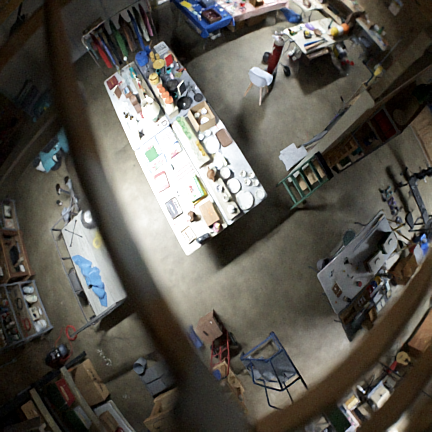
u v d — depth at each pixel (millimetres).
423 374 349
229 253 3624
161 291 415
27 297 3259
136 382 3356
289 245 3637
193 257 3617
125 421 3145
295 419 346
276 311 3517
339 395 333
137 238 440
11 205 3622
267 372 2948
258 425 391
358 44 4160
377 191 3750
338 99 3967
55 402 2203
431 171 2971
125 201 3719
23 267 3317
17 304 2925
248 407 3311
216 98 3935
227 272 3591
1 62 511
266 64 4042
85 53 4164
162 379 3374
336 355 3406
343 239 3633
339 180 3764
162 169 3015
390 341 343
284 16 4258
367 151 2811
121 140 3849
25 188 3766
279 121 3884
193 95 3147
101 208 335
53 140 3053
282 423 357
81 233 3237
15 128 3741
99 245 316
